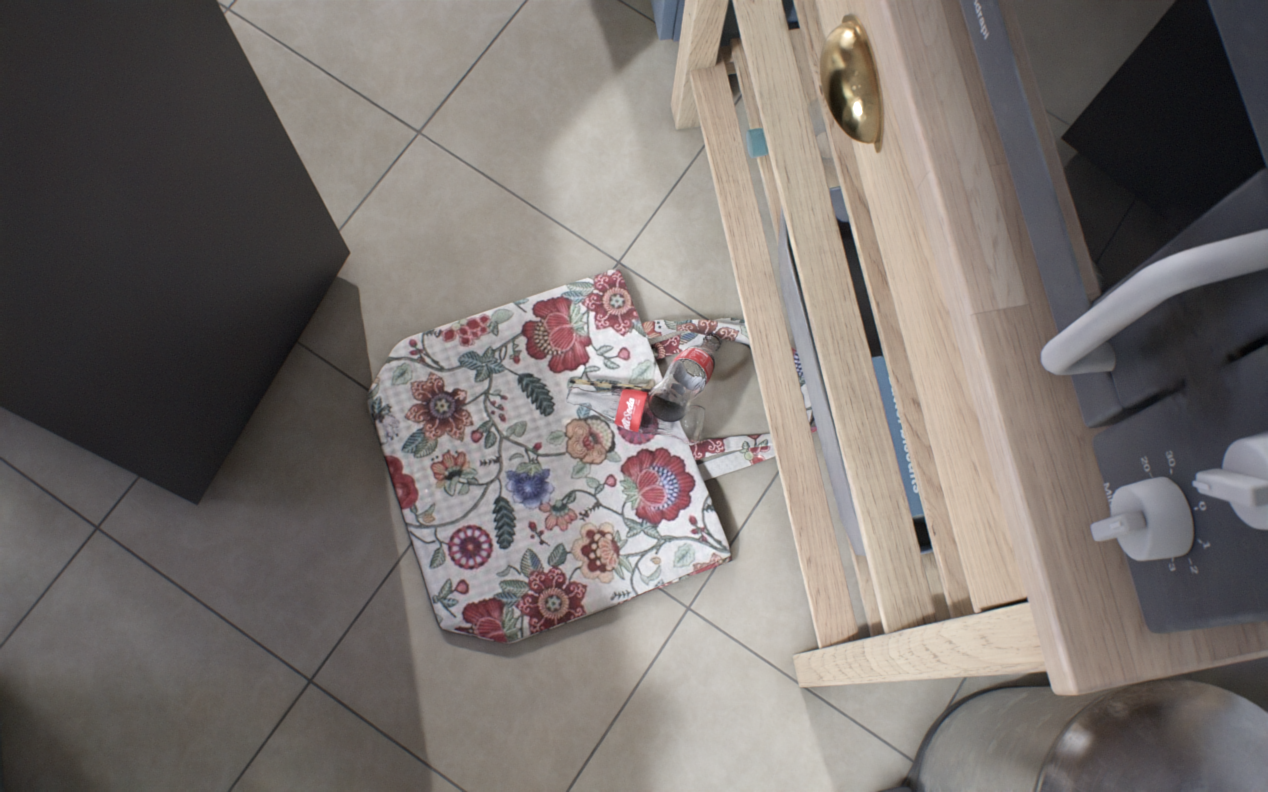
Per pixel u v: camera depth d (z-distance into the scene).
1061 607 0.617
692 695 1.435
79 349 1.033
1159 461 0.556
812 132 1.123
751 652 1.452
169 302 1.145
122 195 0.986
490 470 1.477
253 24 1.640
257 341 1.387
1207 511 0.523
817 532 1.330
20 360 0.958
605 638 1.448
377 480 1.485
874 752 1.427
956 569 1.023
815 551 1.324
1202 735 1.016
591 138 1.617
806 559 1.321
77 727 1.396
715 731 1.425
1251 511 0.452
